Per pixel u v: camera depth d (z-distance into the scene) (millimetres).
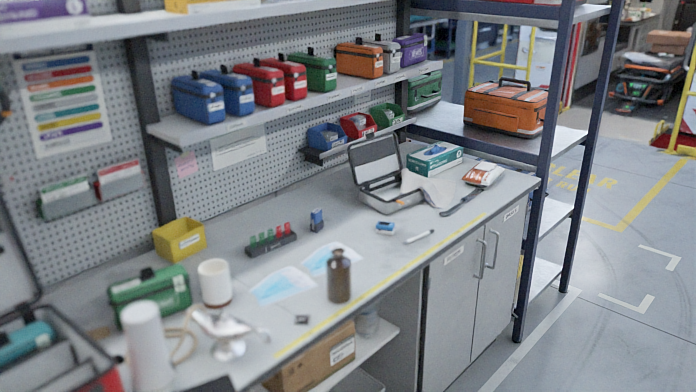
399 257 1698
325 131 2213
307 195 2117
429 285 1826
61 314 1218
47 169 1488
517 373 2466
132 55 1536
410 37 2249
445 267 1890
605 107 6201
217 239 1817
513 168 2813
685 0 7790
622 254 3364
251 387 1246
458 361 2226
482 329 2324
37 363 1170
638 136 5305
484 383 2414
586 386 2389
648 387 2378
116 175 1600
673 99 6456
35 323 1218
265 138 2040
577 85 6254
